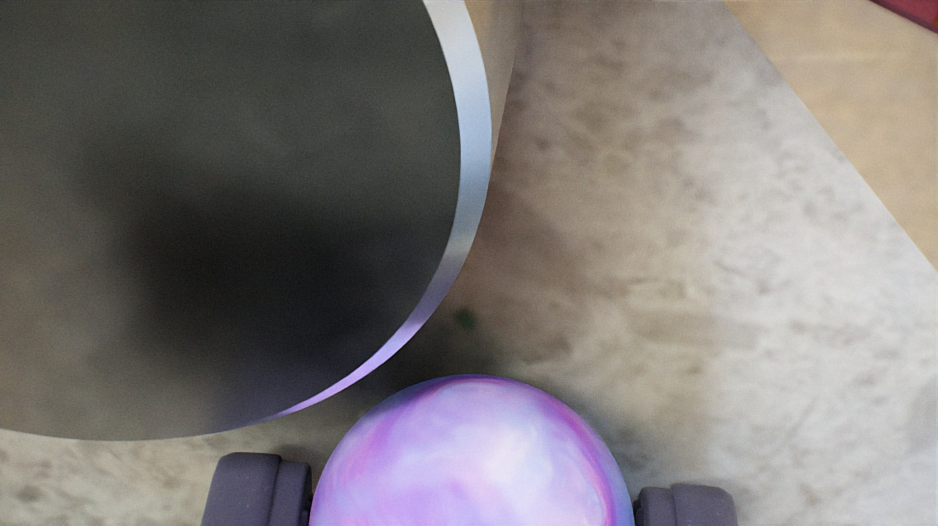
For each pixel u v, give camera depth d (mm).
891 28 184
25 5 140
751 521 234
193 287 157
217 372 163
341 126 144
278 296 156
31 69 144
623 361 219
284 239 152
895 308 209
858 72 188
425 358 223
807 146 196
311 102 142
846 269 206
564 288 213
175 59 142
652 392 222
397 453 202
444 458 200
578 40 191
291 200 149
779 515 233
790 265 207
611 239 208
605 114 197
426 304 156
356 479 203
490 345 221
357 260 152
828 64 187
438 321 219
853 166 197
